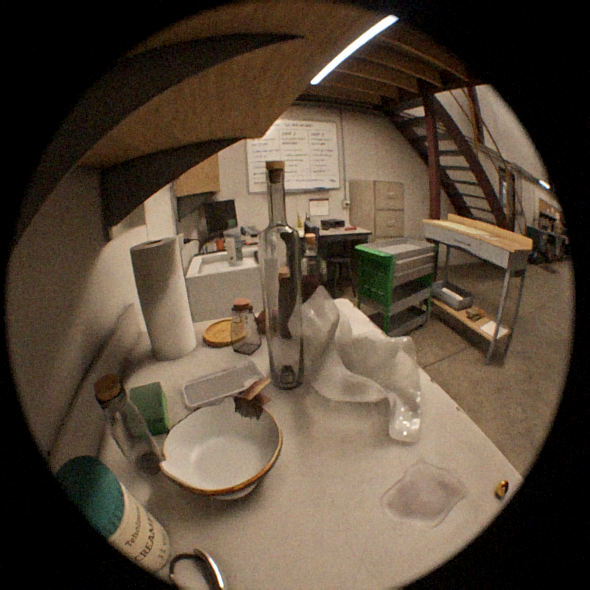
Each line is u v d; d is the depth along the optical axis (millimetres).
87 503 113
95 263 434
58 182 114
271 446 288
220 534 207
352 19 93
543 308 2418
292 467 299
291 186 3089
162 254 455
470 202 3884
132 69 101
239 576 158
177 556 165
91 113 104
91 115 105
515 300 2748
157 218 998
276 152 2887
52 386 232
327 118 2866
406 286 2507
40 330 226
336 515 229
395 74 1875
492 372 1623
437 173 2280
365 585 138
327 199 3270
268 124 415
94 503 117
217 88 215
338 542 196
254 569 168
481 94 3330
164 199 1137
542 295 2813
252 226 3121
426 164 3380
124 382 449
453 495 211
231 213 2813
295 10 87
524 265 1466
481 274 3784
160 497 240
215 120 342
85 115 103
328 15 91
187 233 1899
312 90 2491
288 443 336
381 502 234
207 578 149
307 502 249
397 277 1863
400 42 1082
